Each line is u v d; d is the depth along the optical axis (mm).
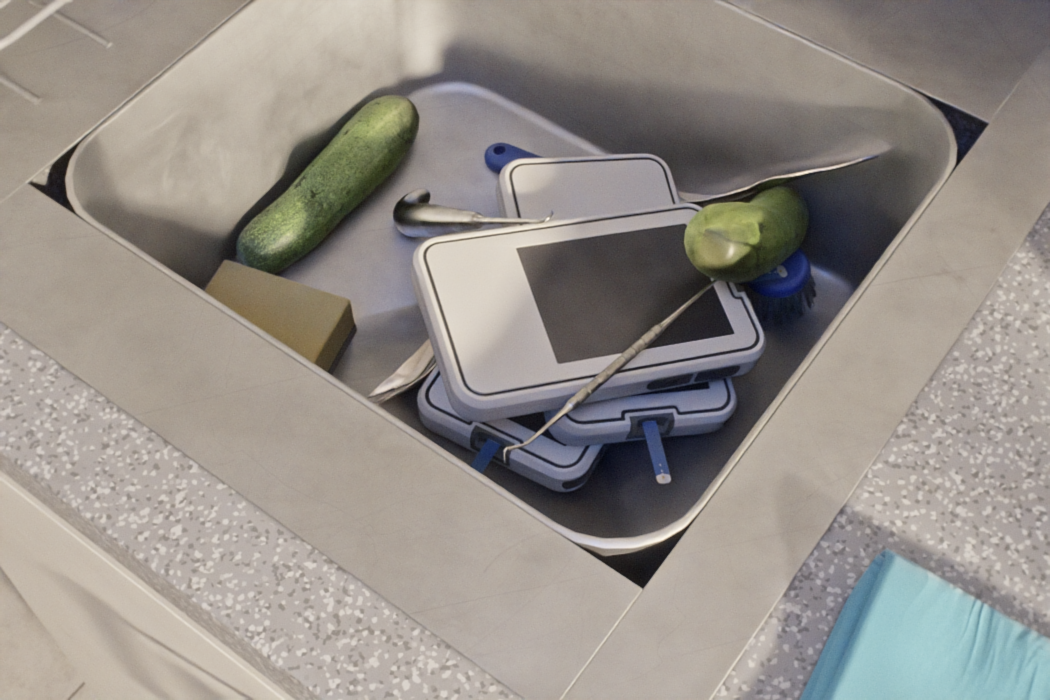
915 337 675
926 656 568
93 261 714
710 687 577
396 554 615
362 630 597
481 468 807
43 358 683
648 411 795
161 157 820
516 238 804
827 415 651
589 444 797
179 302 698
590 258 806
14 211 735
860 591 588
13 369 679
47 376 676
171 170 832
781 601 600
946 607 573
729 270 745
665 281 807
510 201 847
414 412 854
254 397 664
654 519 808
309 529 623
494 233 804
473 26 969
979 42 791
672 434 809
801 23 804
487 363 753
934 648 569
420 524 623
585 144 976
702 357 783
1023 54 785
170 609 800
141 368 675
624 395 779
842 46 792
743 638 589
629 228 823
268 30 846
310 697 592
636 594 601
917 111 774
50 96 783
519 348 762
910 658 568
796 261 868
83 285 706
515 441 810
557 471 799
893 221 833
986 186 730
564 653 587
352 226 940
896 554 587
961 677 566
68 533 839
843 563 610
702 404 805
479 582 606
